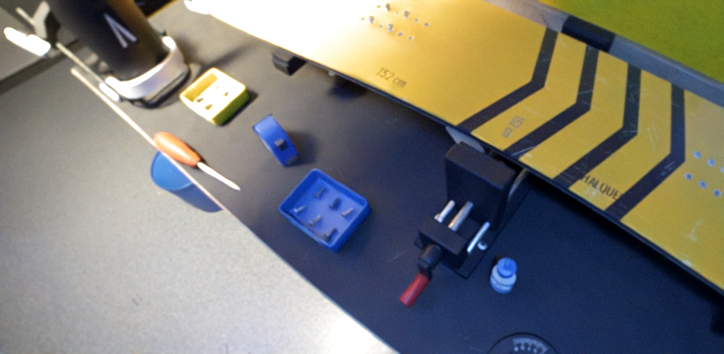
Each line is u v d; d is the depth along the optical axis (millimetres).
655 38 620
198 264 1447
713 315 476
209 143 631
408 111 651
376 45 558
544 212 556
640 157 452
